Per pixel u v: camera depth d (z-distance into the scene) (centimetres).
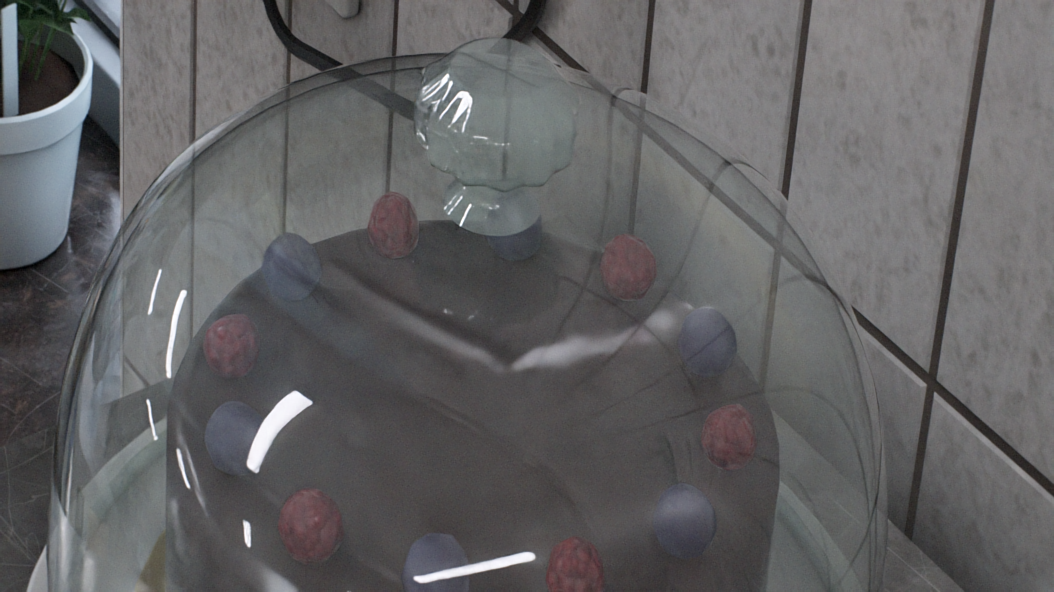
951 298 92.0
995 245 89.7
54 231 199.3
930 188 91.6
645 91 103.2
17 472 92.8
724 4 98.1
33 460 93.3
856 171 94.4
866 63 92.8
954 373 92.7
